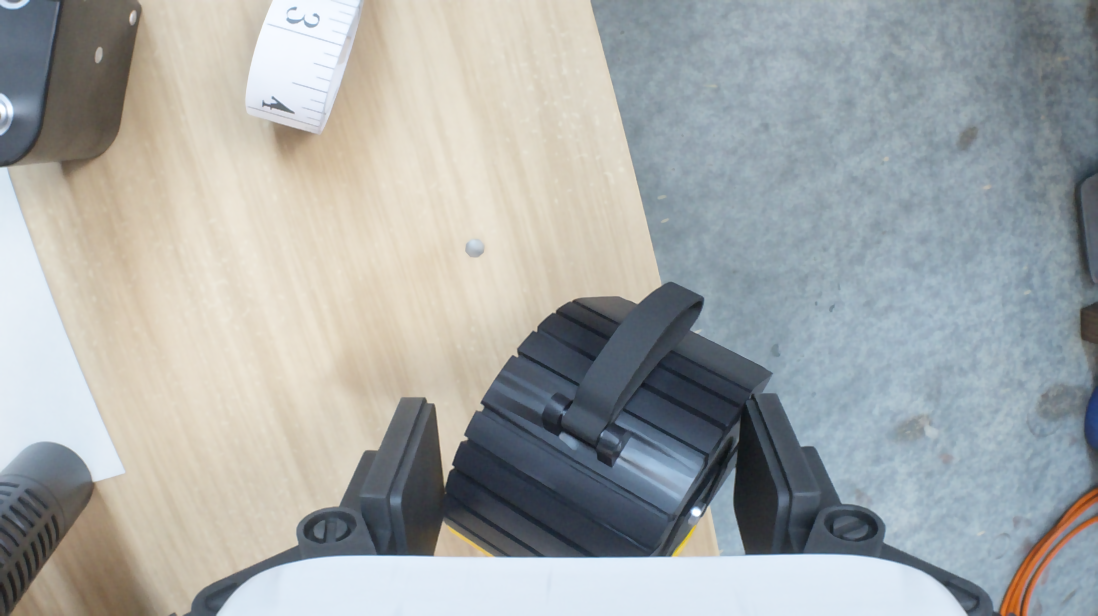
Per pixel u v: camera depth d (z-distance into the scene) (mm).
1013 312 1295
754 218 1163
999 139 1216
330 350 245
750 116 1128
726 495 1257
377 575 98
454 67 233
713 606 90
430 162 238
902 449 1307
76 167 219
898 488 1325
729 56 1104
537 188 246
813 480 132
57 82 164
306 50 186
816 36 1121
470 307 250
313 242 237
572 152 245
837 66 1136
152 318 232
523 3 233
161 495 244
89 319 229
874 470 1305
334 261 239
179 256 230
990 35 1174
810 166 1162
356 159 234
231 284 235
